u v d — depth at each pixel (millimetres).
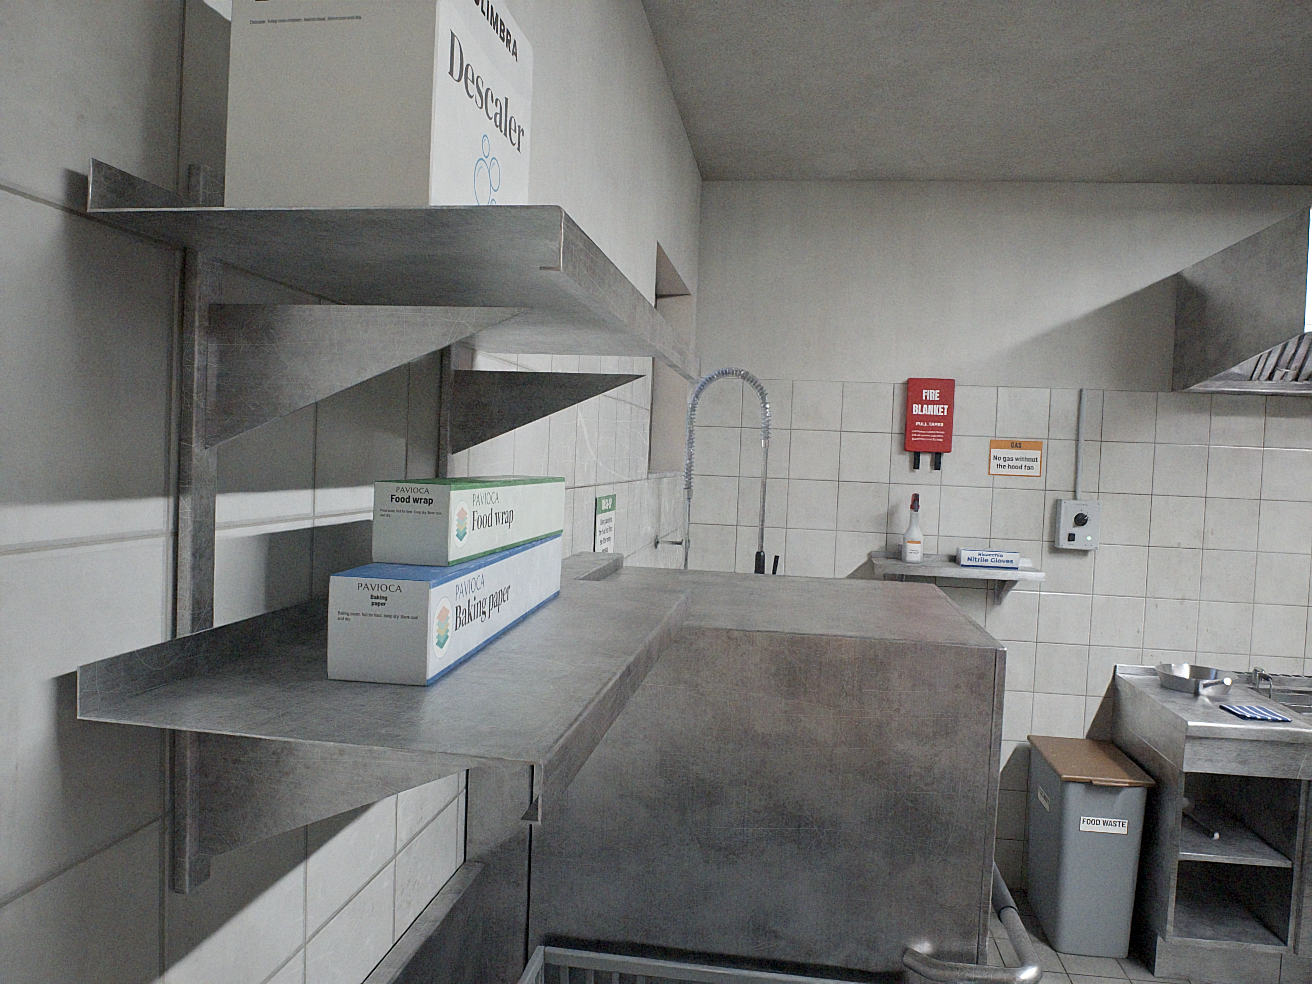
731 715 1218
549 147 1541
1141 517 3555
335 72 570
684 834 1232
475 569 754
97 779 582
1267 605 3497
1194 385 3317
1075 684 3608
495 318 620
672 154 2918
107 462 580
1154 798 3124
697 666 1223
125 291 588
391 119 566
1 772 507
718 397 3780
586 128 1788
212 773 661
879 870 1196
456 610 707
